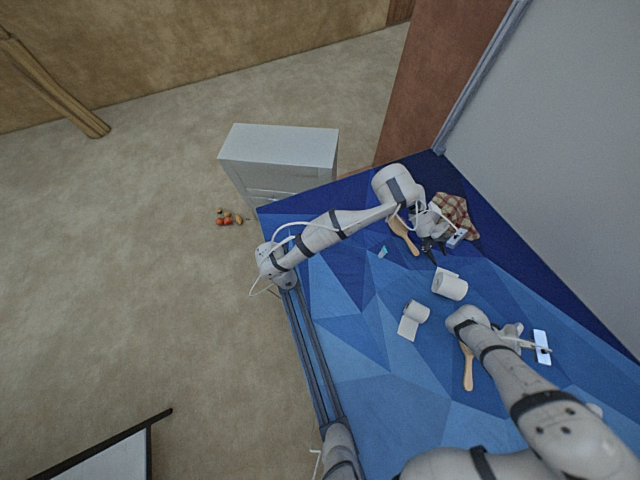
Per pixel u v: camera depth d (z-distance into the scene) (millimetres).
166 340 1559
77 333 1627
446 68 1068
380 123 2429
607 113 606
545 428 267
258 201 1667
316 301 886
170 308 1660
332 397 716
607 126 614
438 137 1140
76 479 1083
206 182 2217
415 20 1138
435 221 975
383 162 1943
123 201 2181
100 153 2537
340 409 699
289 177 1333
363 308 861
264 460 1233
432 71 1147
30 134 2796
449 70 1057
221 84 3019
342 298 884
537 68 709
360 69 2940
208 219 2008
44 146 2666
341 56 3123
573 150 695
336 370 773
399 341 800
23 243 2034
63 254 1948
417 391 730
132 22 2419
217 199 2107
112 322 1645
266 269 584
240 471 1220
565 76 656
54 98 2262
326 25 3078
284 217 1081
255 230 1919
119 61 2642
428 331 808
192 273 1777
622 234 659
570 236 781
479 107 924
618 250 679
